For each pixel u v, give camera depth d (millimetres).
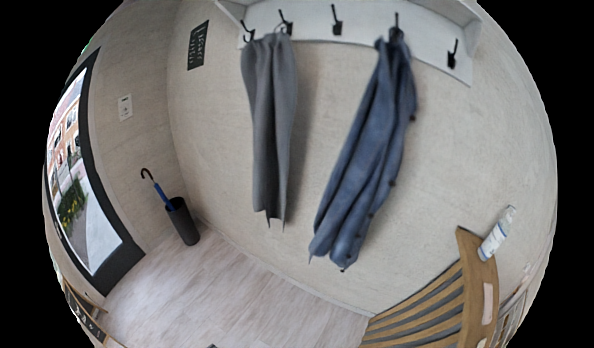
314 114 489
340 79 393
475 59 119
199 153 955
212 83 612
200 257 1260
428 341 273
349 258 488
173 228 1380
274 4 289
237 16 324
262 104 424
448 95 256
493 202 270
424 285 586
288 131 462
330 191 417
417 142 374
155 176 1062
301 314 1004
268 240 1030
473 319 109
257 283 1176
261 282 1189
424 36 186
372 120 302
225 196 1032
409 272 600
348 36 294
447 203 392
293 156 611
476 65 131
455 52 142
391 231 556
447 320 260
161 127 960
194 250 1302
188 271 1115
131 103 590
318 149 546
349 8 231
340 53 348
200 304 914
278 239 960
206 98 679
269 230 958
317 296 1138
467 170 311
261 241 1089
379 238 599
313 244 562
